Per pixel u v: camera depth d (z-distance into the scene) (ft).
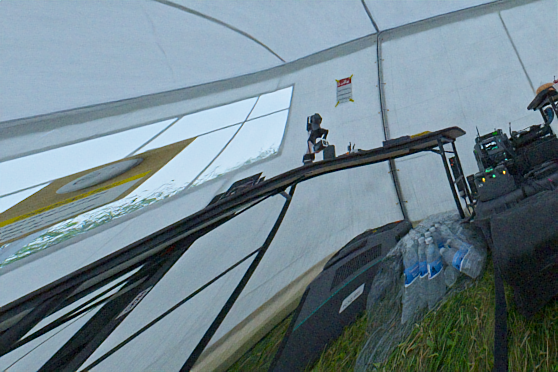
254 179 2.843
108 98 5.054
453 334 1.431
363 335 1.885
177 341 3.167
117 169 3.970
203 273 3.415
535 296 1.244
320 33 6.083
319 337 2.063
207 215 2.568
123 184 3.906
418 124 5.402
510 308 1.379
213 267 3.432
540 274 1.275
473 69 6.492
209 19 4.434
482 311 1.456
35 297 2.421
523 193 2.363
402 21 7.319
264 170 4.101
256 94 5.123
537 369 1.112
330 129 4.912
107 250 3.679
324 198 3.877
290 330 2.092
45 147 4.535
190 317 3.239
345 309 2.120
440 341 1.442
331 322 2.091
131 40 4.406
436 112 5.647
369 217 3.800
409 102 5.717
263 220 3.661
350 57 6.327
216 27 4.569
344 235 3.548
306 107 5.118
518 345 1.207
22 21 4.030
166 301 3.338
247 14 4.600
